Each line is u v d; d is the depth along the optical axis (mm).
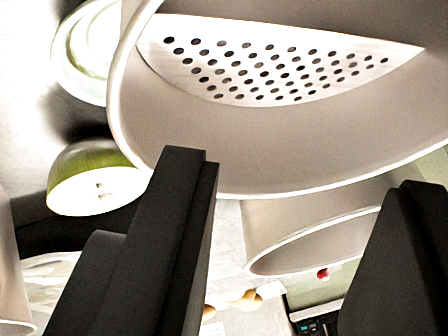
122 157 301
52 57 214
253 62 146
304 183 165
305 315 2292
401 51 157
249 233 258
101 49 239
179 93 150
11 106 274
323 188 165
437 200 52
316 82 165
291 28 134
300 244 331
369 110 170
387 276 52
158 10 154
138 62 127
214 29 127
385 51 155
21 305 305
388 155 164
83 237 422
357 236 329
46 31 226
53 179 293
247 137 164
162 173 51
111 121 95
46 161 348
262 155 164
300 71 156
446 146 2533
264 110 172
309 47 145
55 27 226
